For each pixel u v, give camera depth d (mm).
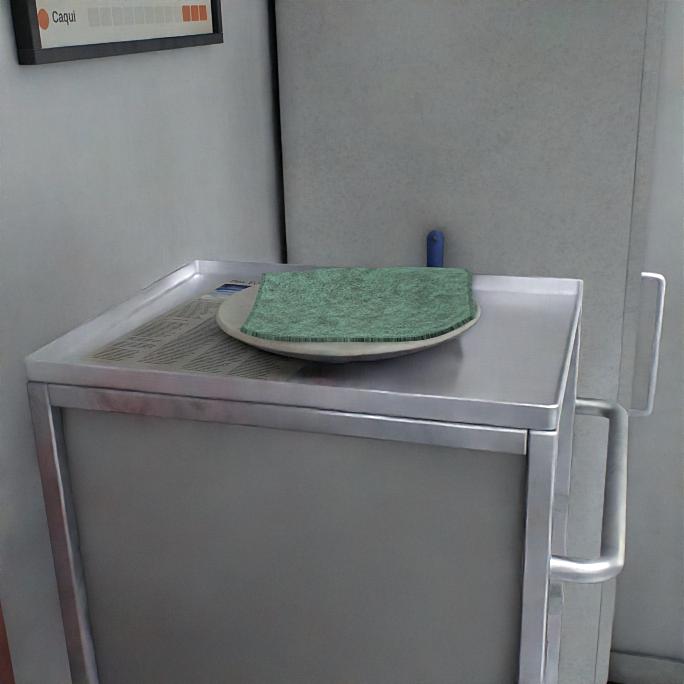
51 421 848
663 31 1865
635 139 1387
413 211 1521
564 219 1456
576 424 1563
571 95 1392
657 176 1960
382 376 819
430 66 1437
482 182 1473
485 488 761
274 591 858
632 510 2226
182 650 915
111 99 1061
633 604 2309
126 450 853
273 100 1542
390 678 853
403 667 845
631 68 1356
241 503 835
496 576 785
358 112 1493
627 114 1379
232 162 1400
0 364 903
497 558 779
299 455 801
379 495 792
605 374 1520
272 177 1563
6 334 908
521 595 768
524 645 782
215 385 783
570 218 1453
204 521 854
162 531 872
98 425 852
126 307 1000
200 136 1289
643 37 1338
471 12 1394
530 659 785
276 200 1589
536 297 1027
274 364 853
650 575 2270
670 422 2128
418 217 1522
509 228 1485
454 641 819
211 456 828
